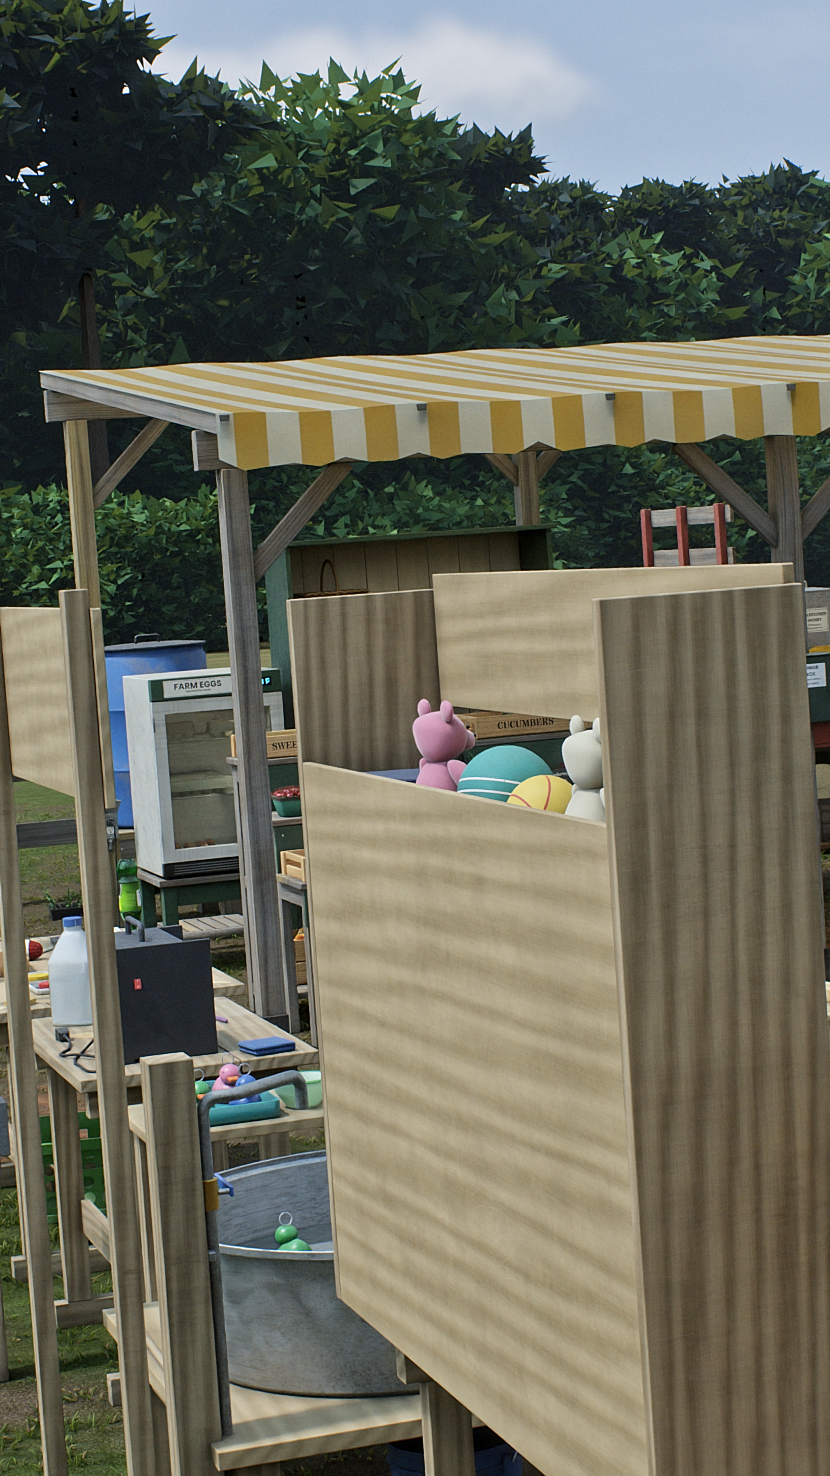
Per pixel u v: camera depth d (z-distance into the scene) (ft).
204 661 44.043
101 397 36.579
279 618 40.080
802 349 40.950
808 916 8.928
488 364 39.884
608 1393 9.203
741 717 8.826
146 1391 13.763
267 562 31.690
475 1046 10.237
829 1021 24.772
